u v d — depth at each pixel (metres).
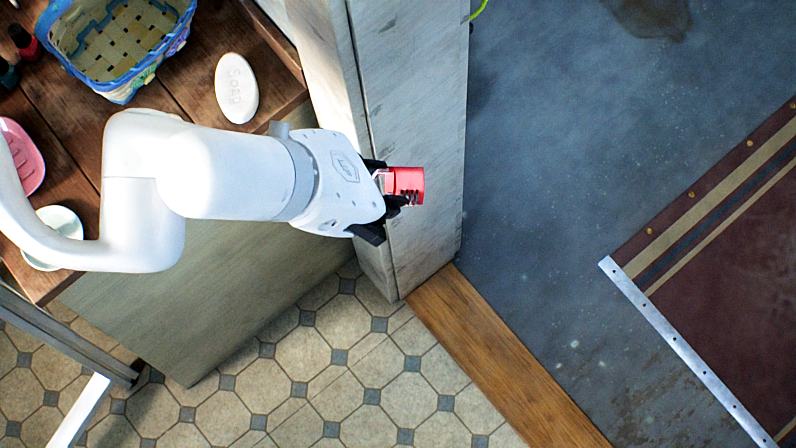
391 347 2.207
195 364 2.095
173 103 1.448
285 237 1.879
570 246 2.252
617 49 2.374
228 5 1.486
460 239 2.189
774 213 2.252
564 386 2.172
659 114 2.328
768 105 2.326
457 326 2.210
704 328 2.190
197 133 0.898
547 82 2.357
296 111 1.504
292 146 0.986
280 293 2.112
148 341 1.814
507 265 2.246
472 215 2.278
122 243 0.931
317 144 1.047
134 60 1.466
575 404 2.158
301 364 2.203
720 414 2.143
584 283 2.230
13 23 1.410
